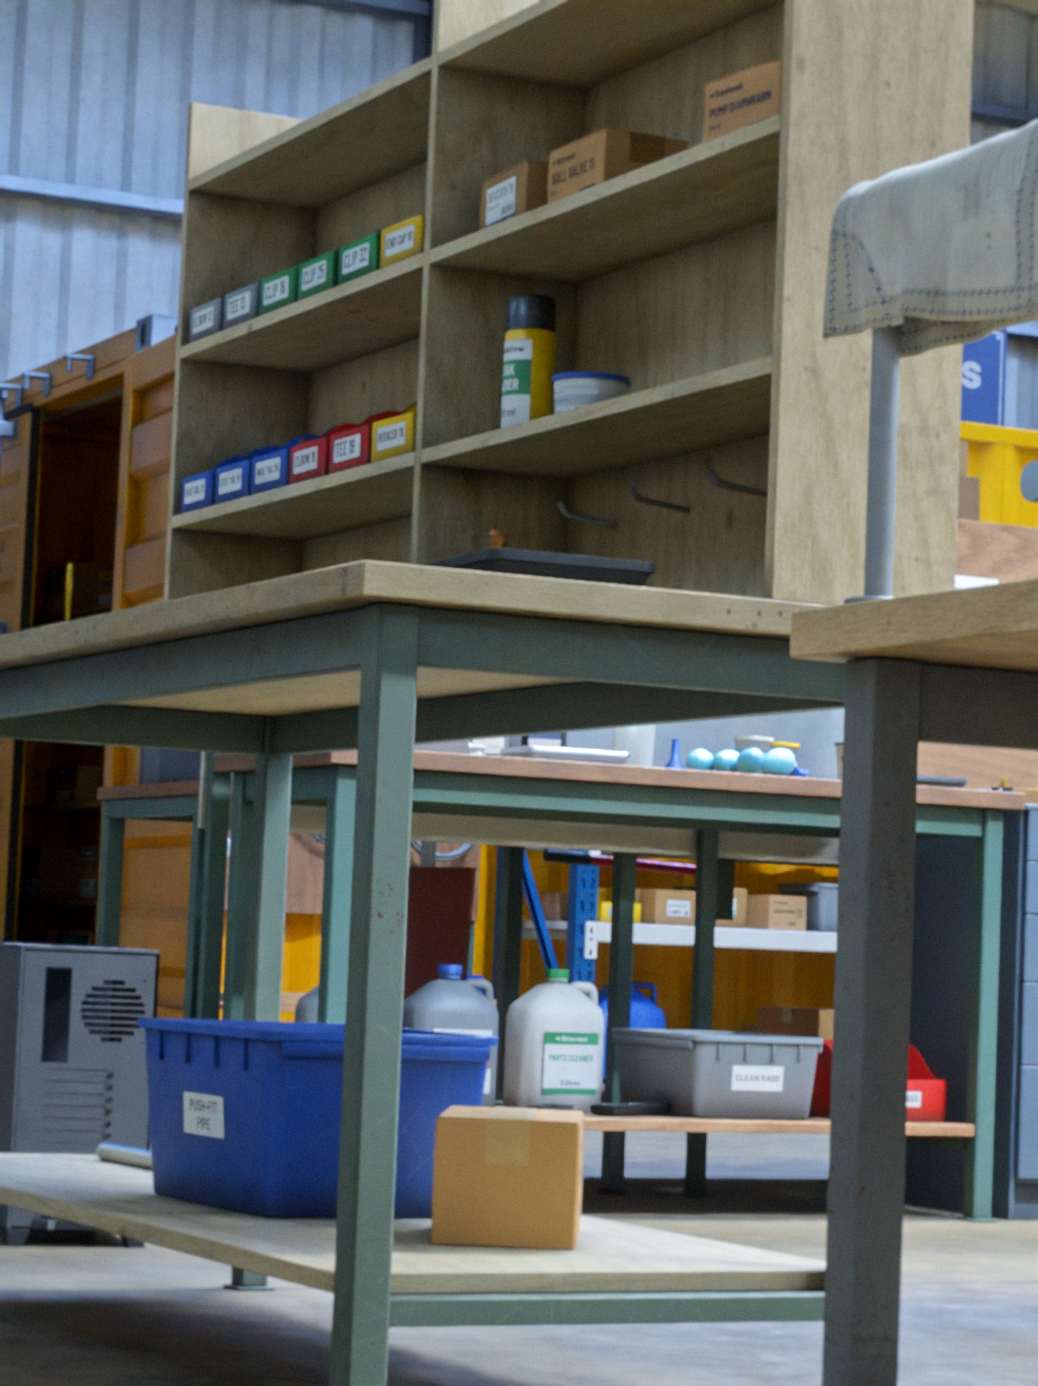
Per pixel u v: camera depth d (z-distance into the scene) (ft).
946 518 11.871
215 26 47.539
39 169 46.233
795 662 11.703
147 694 12.953
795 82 11.679
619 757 22.142
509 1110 12.765
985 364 52.366
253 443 17.012
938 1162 24.120
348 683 14.524
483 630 11.168
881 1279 8.412
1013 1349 15.403
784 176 11.662
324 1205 13.019
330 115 15.335
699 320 13.579
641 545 13.882
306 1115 12.972
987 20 53.525
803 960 40.192
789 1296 11.557
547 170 13.834
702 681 11.533
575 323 14.559
